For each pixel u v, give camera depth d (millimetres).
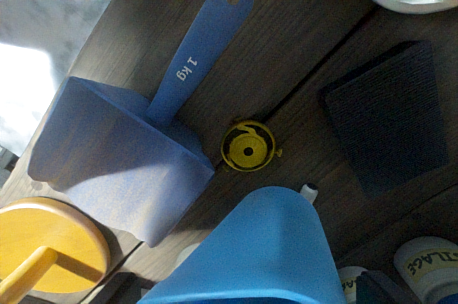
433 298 277
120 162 289
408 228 314
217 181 298
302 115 261
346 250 333
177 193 237
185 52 174
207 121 268
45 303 397
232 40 235
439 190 291
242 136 256
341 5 219
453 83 242
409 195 295
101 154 286
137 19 231
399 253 322
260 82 249
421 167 276
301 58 239
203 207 314
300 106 258
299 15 224
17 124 424
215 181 298
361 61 238
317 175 289
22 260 336
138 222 316
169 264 355
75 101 191
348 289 311
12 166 1304
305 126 266
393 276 349
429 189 291
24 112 415
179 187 241
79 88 183
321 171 287
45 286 356
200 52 172
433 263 287
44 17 355
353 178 289
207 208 314
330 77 245
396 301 61
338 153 277
